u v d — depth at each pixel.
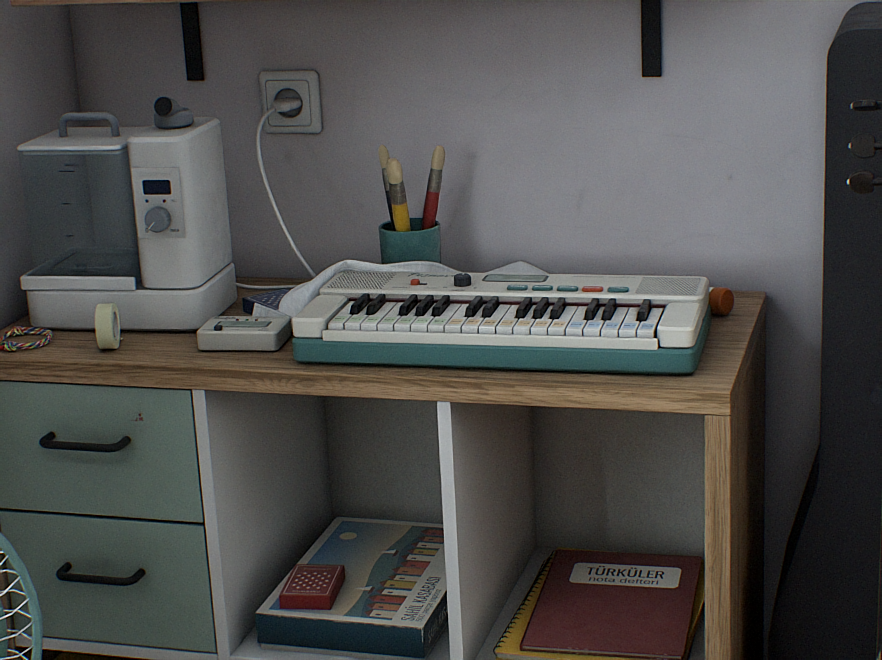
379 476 2.319
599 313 1.858
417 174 2.195
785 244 2.085
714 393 1.742
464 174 2.177
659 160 2.099
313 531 2.283
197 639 2.023
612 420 2.197
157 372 1.924
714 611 1.816
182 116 2.018
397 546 2.182
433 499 2.306
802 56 2.012
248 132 2.245
